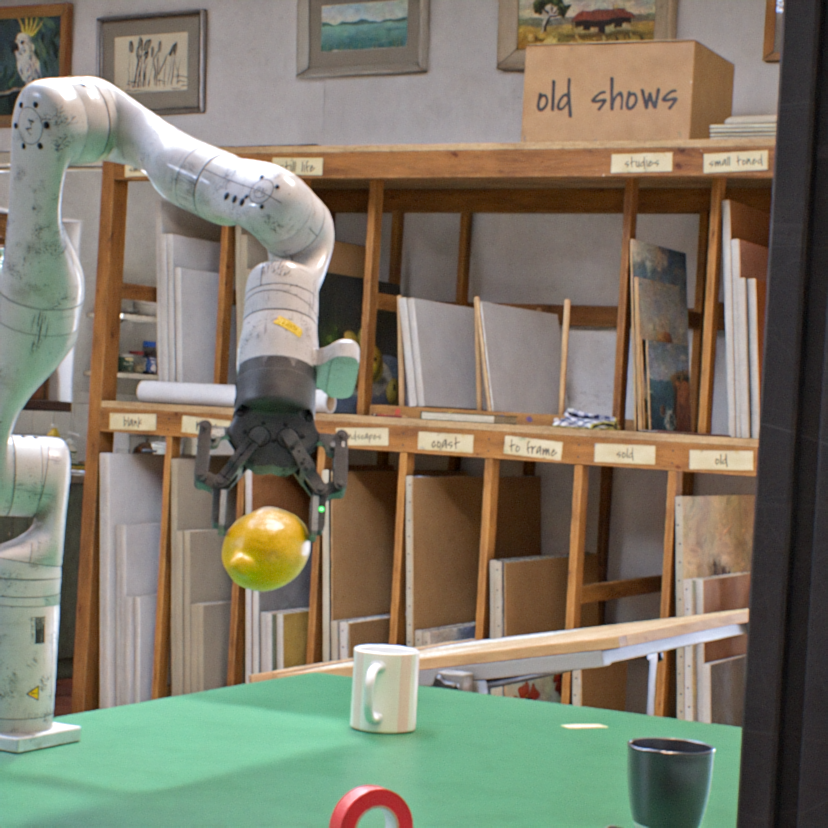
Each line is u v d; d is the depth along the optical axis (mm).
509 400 5430
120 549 5616
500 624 5020
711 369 5014
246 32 6461
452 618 5338
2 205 8905
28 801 1927
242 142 6457
